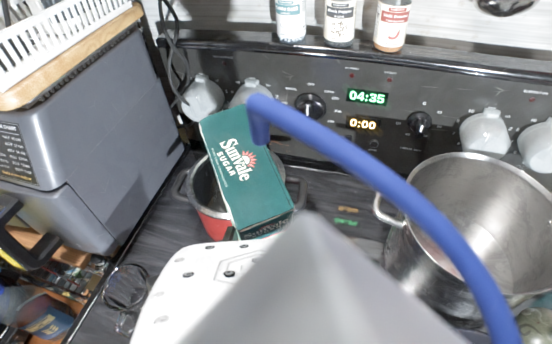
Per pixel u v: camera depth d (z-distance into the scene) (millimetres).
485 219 508
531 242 423
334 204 585
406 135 535
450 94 456
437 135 516
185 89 564
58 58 336
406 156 569
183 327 99
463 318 383
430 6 444
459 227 526
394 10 399
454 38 467
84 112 393
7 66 288
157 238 552
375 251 513
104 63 411
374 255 508
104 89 421
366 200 586
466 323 394
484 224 514
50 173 363
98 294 478
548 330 368
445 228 67
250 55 506
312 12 503
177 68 565
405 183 70
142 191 545
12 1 362
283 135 616
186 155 698
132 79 473
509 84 417
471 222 531
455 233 66
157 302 117
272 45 488
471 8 429
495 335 64
